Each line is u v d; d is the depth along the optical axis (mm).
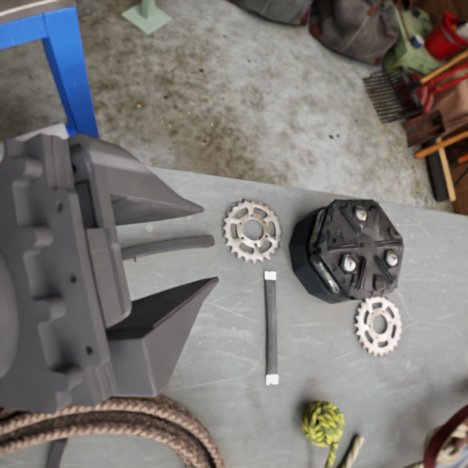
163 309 118
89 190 91
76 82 427
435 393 336
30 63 1264
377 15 1582
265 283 309
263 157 1495
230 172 1416
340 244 278
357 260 280
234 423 263
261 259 311
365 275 277
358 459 286
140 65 1431
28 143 82
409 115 1793
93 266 82
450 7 1847
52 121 1228
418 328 353
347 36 1689
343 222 287
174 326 111
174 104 1426
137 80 1403
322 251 272
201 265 294
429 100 1809
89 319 76
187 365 266
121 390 95
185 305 123
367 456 290
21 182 79
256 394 276
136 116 1350
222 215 315
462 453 324
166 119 1392
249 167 1455
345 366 310
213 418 259
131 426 208
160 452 239
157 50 1485
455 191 1830
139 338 92
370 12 1550
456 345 365
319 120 1678
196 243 285
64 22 324
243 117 1526
